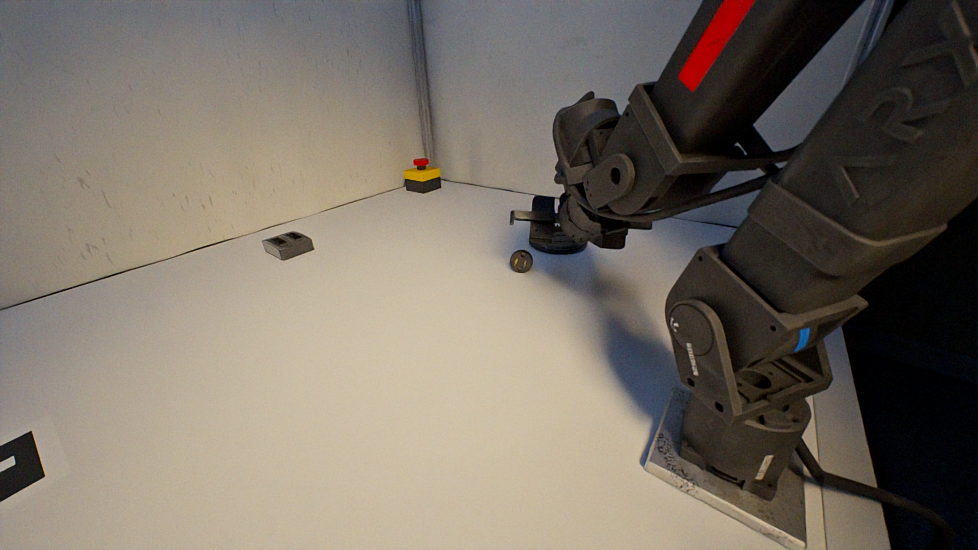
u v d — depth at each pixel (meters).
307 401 0.321
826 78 0.510
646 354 0.359
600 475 0.252
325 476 0.258
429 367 0.354
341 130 0.814
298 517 0.234
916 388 1.189
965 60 0.111
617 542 0.215
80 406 0.326
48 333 0.429
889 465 0.963
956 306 1.163
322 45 0.737
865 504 0.231
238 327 0.426
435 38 0.883
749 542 0.212
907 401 1.144
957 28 0.111
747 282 0.203
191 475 0.263
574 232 0.394
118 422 0.308
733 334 0.199
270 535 0.225
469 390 0.326
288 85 0.698
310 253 0.611
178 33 0.555
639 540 0.215
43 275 0.508
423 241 0.640
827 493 0.238
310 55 0.721
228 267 0.574
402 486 0.250
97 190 0.531
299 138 0.738
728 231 0.629
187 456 0.277
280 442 0.285
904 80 0.124
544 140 0.811
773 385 0.220
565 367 0.347
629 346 0.371
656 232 0.637
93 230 0.538
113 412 0.318
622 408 0.302
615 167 0.265
